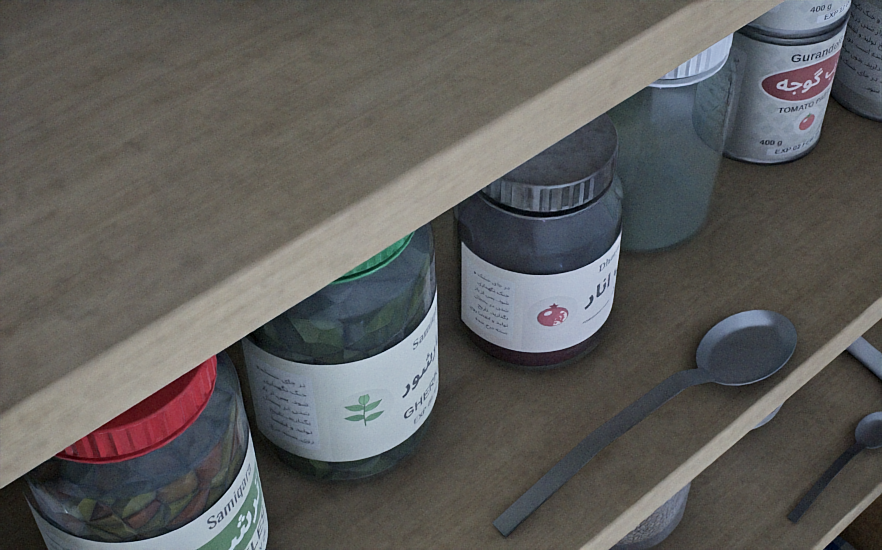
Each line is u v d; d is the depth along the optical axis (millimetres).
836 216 726
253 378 569
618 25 382
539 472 612
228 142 348
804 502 920
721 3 398
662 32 384
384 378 556
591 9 387
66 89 364
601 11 386
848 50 768
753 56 704
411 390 576
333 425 569
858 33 754
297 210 330
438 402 641
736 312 678
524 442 624
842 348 683
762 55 701
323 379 546
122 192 335
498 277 605
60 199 334
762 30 690
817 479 941
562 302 613
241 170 340
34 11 390
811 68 707
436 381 607
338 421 567
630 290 690
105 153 346
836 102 793
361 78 366
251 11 388
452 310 681
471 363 657
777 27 686
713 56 625
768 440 965
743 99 726
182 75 368
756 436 968
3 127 353
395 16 385
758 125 734
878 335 1033
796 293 687
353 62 371
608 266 617
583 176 571
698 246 711
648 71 391
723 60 639
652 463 615
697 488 937
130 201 333
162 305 309
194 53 374
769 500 930
